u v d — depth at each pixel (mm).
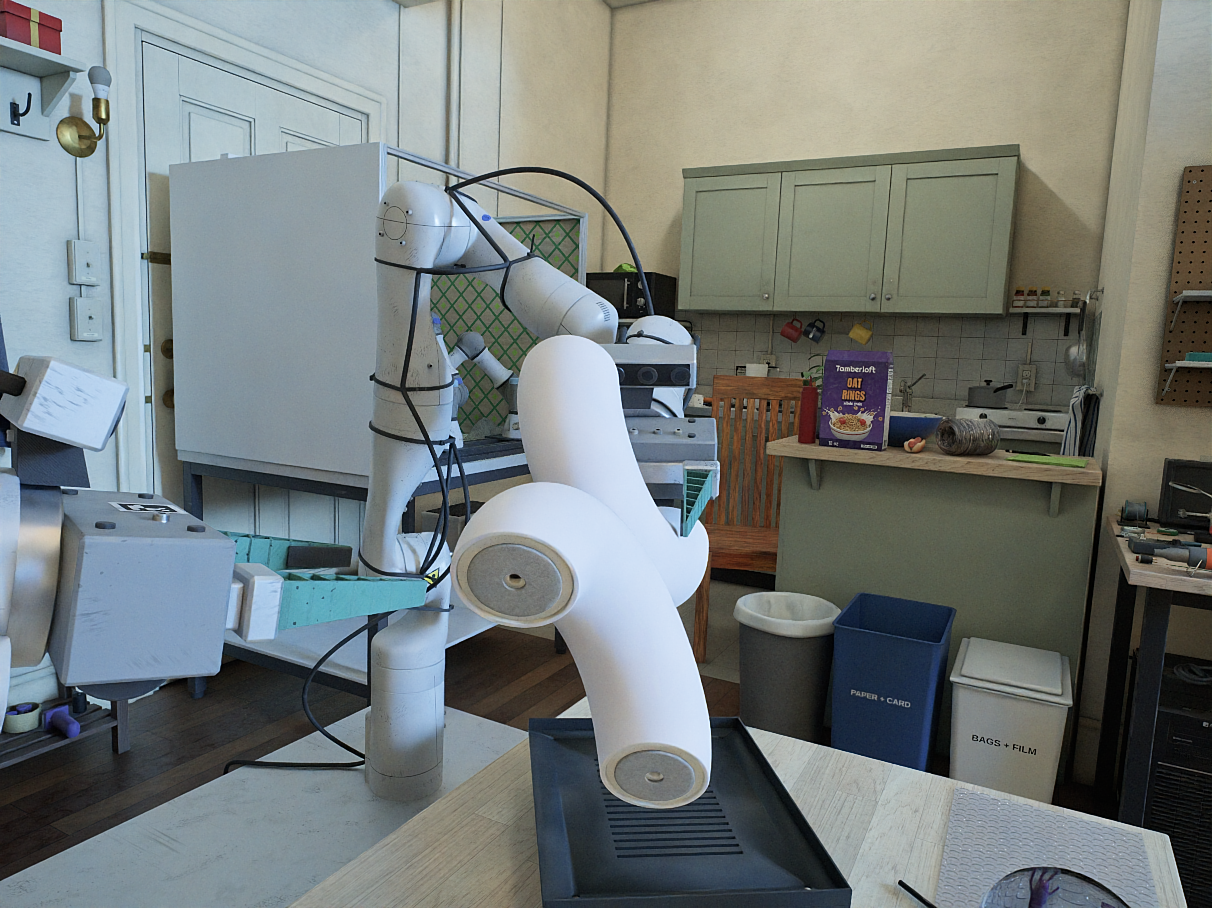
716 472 581
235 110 2755
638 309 4547
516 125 4152
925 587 2454
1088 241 3846
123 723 2284
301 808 1000
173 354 2521
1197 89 2091
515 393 2849
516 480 4452
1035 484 2291
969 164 3767
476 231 920
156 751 2305
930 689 2004
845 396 2445
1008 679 1941
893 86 4186
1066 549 2269
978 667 2011
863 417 2422
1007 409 3700
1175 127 2119
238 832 946
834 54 4308
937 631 2304
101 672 263
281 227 2255
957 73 4043
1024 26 3891
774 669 2258
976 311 3807
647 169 4863
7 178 2182
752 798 722
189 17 2561
